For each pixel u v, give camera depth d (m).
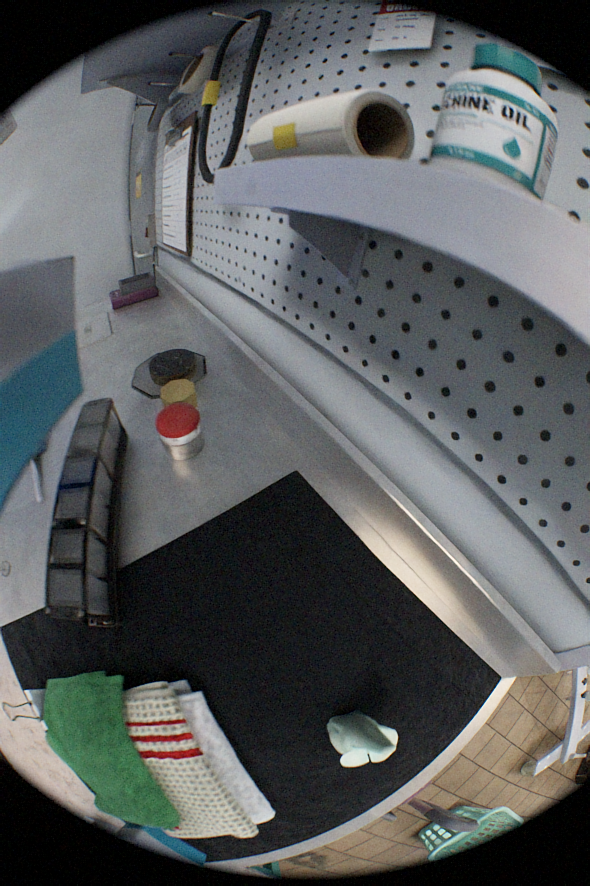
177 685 0.162
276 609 0.246
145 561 0.252
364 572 0.285
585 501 0.113
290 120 0.077
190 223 0.393
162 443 0.334
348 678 0.202
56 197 0.604
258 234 0.266
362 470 0.299
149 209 0.656
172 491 0.321
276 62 0.082
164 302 0.688
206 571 0.261
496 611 0.200
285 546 0.295
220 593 0.248
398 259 0.163
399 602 0.263
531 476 0.147
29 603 0.168
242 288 0.346
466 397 0.171
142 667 0.173
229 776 0.092
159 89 0.181
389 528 0.300
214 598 0.243
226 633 0.220
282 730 0.155
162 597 0.231
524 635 0.173
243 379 0.459
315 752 0.139
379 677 0.203
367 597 0.265
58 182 0.540
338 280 0.211
